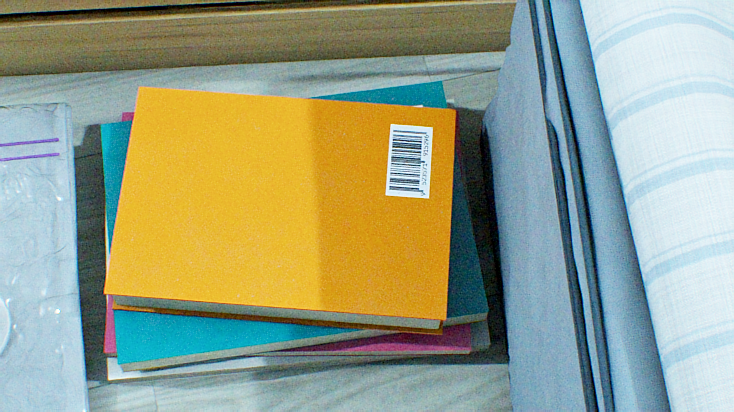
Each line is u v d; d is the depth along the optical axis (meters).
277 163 0.888
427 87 0.956
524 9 0.759
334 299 0.845
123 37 0.964
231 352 0.873
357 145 0.895
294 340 0.871
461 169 0.950
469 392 0.903
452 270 0.893
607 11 0.652
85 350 0.909
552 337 0.730
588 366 0.625
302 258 0.857
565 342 0.696
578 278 0.645
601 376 0.607
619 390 0.602
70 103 0.996
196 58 1.001
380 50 1.010
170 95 0.909
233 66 1.014
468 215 0.911
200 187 0.878
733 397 0.555
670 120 0.611
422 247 0.863
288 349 0.886
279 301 0.844
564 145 0.671
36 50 0.972
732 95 0.625
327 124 0.902
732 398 0.555
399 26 0.979
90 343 0.912
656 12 0.636
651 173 0.610
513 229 0.851
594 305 0.620
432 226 0.870
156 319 0.872
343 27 0.974
